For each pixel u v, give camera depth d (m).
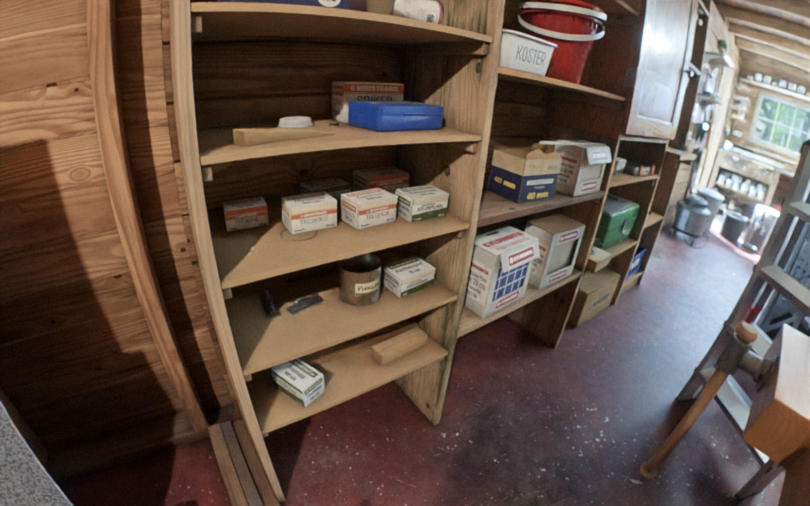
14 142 0.509
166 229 0.812
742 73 3.467
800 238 1.185
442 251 0.923
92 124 0.610
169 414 1.016
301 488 0.914
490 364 1.439
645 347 1.541
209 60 0.629
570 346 1.551
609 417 1.178
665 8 0.954
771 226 2.601
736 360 0.365
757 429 0.274
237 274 0.559
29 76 0.478
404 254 1.076
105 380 0.841
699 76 1.468
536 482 0.960
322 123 0.744
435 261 0.957
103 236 0.718
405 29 0.568
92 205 0.676
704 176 3.968
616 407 1.219
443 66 0.761
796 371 0.287
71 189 0.632
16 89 0.470
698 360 1.441
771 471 0.711
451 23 0.703
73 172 0.621
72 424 0.808
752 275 0.916
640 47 0.930
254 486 0.857
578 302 1.632
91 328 0.771
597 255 1.374
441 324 0.997
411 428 1.143
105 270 0.749
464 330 0.998
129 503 0.753
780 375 0.285
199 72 0.628
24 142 0.524
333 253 0.645
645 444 1.053
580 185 1.075
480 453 1.061
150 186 0.747
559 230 1.143
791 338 0.345
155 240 0.805
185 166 0.430
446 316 0.970
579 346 1.551
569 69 0.851
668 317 1.772
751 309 0.938
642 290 2.032
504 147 1.248
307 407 0.790
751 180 3.779
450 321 0.959
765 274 0.854
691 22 1.119
